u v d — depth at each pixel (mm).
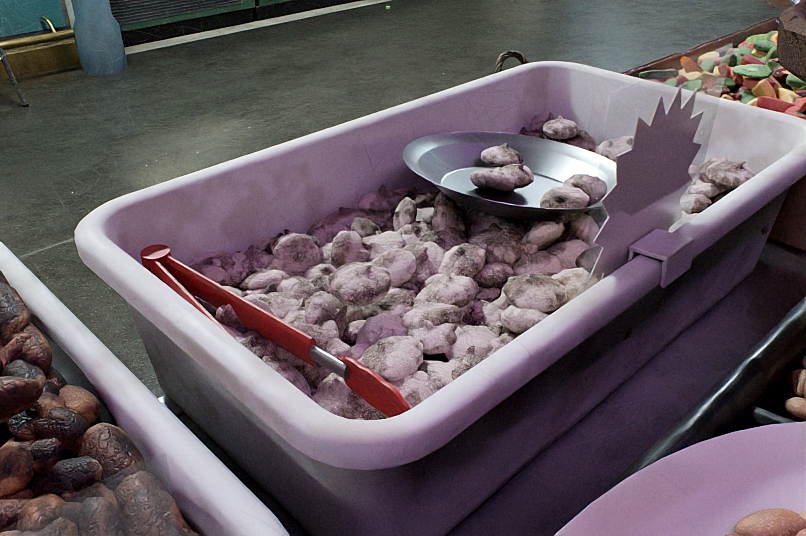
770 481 198
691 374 504
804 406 264
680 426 245
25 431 326
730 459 198
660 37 4372
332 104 3375
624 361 470
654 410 474
